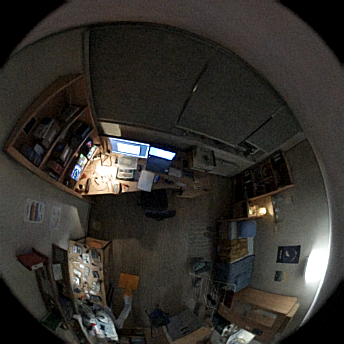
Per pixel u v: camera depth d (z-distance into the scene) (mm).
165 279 1730
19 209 276
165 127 1651
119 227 1928
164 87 1055
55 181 709
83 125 967
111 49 564
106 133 1812
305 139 1250
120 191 1527
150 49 639
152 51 661
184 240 2210
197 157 1817
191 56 702
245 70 709
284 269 1011
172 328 838
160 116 1458
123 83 972
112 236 1811
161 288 1607
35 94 266
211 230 2404
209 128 1598
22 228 262
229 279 1529
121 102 1218
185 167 2016
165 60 757
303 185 1286
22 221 283
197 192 2077
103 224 1841
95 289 780
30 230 352
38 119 399
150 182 1712
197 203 2640
